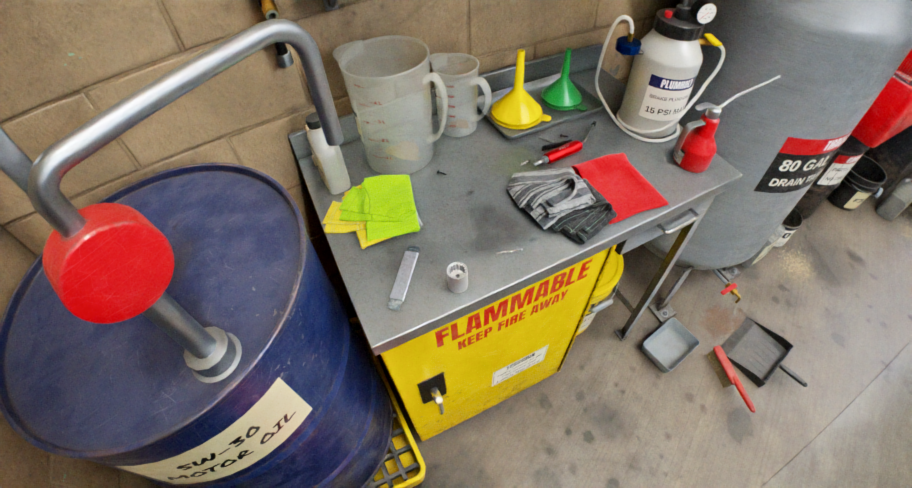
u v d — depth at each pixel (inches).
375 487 47.86
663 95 34.89
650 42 33.30
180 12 26.08
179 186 31.36
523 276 30.00
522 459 54.41
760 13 32.10
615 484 51.65
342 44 33.53
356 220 33.24
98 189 31.85
